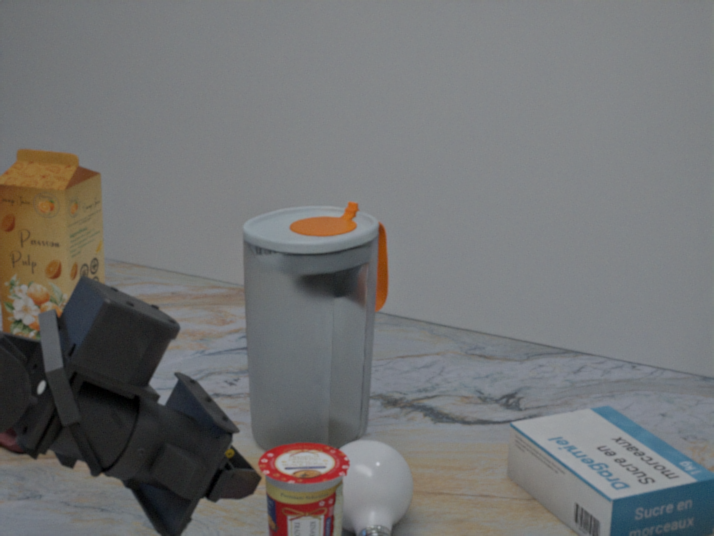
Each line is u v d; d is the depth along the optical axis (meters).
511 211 1.530
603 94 1.439
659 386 1.438
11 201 1.453
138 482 0.920
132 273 1.798
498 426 1.330
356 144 1.610
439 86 1.534
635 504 1.074
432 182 1.572
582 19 1.428
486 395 1.406
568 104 1.461
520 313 1.559
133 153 1.787
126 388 0.878
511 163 1.514
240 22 1.646
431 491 1.190
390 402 1.384
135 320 0.866
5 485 1.188
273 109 1.656
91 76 1.788
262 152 1.682
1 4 1.834
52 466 1.226
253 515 1.141
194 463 0.887
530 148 1.498
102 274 1.542
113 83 1.772
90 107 1.803
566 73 1.453
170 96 1.731
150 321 0.872
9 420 0.843
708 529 1.117
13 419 0.845
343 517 1.081
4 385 0.835
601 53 1.428
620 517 1.072
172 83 1.723
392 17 1.540
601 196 1.471
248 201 1.713
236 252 1.744
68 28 1.786
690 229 1.430
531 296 1.546
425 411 1.363
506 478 1.218
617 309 1.497
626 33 1.408
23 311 1.490
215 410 0.920
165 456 0.894
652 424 1.340
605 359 1.514
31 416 0.866
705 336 1.453
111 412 0.884
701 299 1.445
